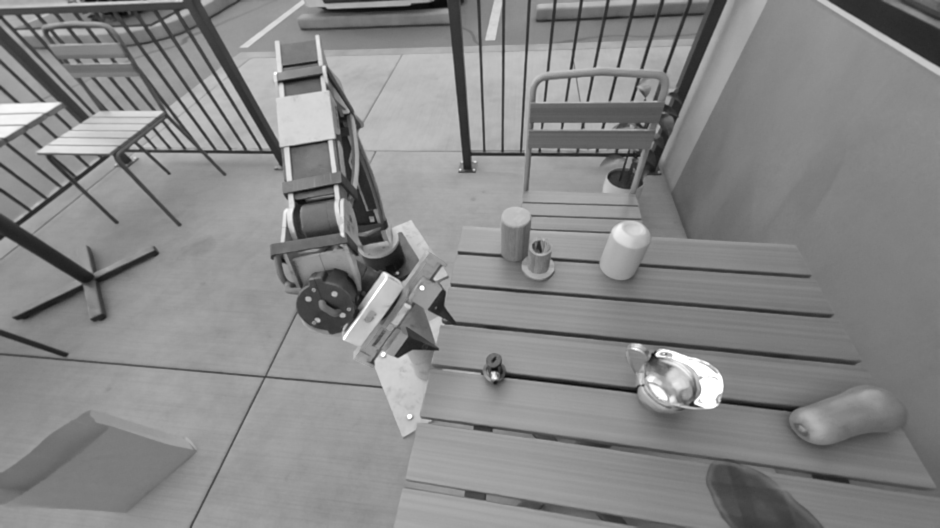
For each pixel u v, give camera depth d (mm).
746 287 636
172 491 1145
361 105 2748
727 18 1444
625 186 1702
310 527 1059
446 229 1822
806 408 472
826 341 564
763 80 1209
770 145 1158
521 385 551
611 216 1160
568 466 477
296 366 1392
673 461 473
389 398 1275
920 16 788
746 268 662
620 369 556
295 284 398
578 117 1060
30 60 1926
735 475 458
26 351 1520
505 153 2024
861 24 904
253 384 1356
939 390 679
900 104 773
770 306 609
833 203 919
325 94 450
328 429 1233
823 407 465
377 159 2266
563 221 1160
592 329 603
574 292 654
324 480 1135
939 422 677
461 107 1826
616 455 482
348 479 1132
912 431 720
